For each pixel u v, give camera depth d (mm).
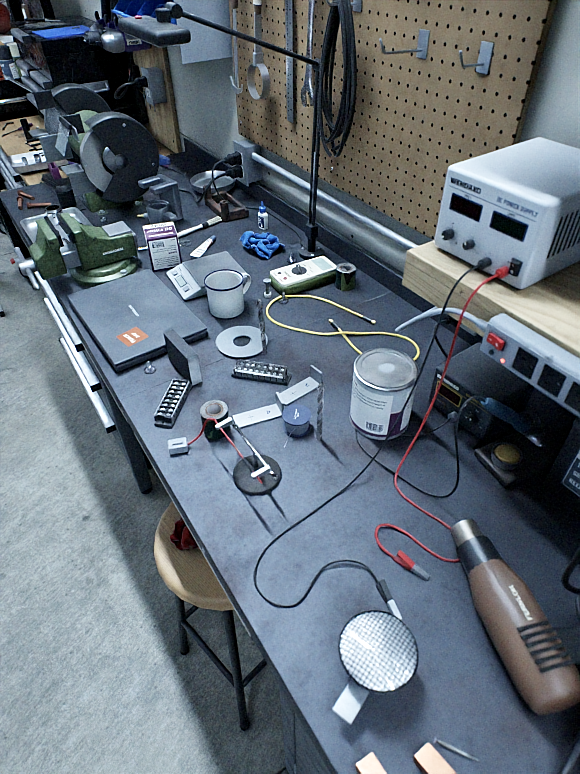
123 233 1299
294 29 1189
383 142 1086
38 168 1960
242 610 696
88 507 1909
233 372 1038
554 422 938
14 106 2518
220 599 989
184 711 1420
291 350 1100
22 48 2256
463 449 894
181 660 1517
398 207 1122
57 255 1235
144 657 1524
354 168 1196
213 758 1341
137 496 1942
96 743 1369
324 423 944
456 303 743
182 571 1030
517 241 662
